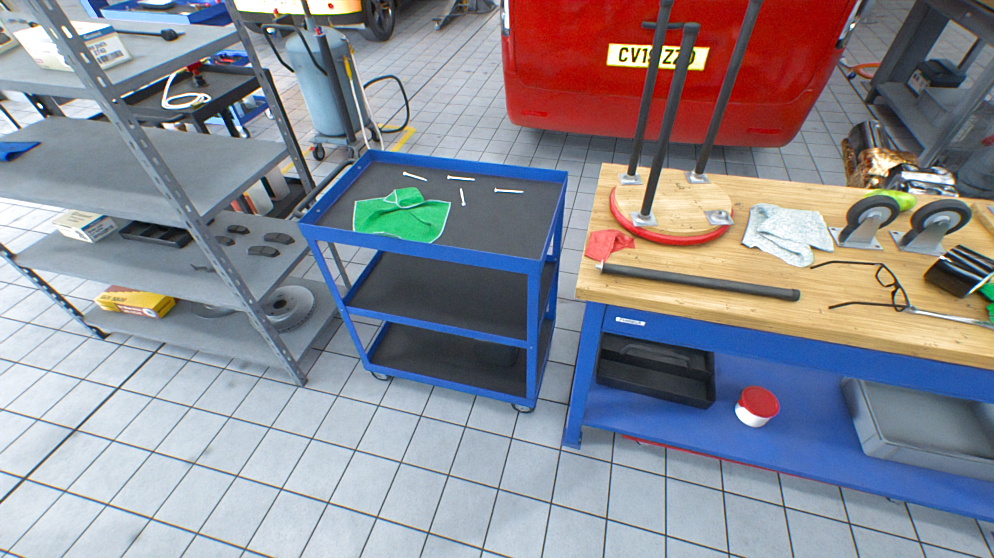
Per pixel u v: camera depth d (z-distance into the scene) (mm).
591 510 1525
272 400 1875
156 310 2017
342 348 2059
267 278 1659
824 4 2108
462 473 1628
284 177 2827
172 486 1637
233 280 1451
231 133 2653
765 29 2215
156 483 1647
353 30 5712
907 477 1384
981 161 2586
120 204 1362
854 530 1461
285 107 4049
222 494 1608
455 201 1395
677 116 2596
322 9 4631
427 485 1602
